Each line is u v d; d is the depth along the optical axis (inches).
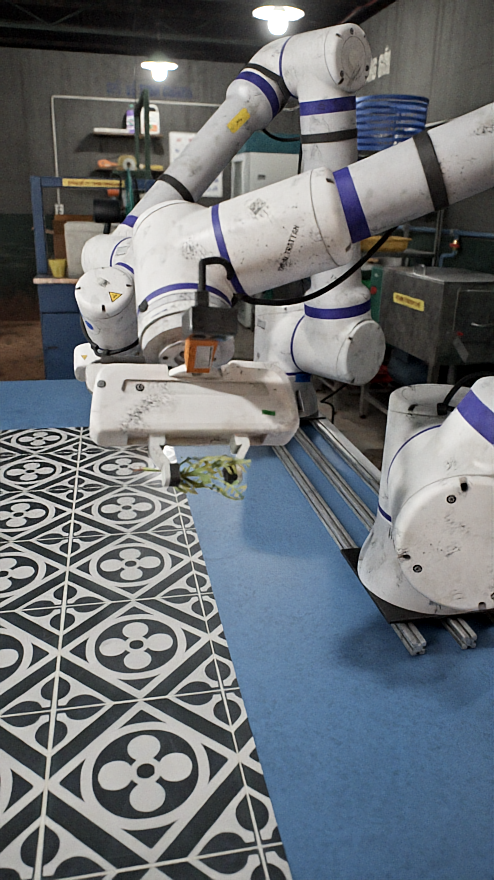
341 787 25.98
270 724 29.04
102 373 24.01
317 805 25.17
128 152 262.86
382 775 26.57
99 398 23.48
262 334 66.08
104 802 25.01
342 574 41.02
